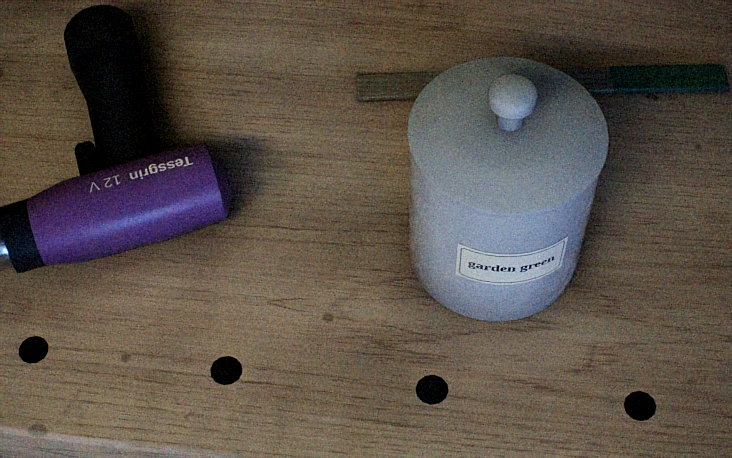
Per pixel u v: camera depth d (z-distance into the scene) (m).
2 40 0.800
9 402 0.632
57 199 0.650
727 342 0.638
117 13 0.752
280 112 0.749
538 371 0.633
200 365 0.643
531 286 0.621
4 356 0.650
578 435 0.609
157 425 0.622
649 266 0.670
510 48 0.776
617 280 0.665
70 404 0.630
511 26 0.788
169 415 0.625
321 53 0.779
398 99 0.750
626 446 0.604
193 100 0.758
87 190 0.651
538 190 0.558
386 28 0.791
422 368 0.637
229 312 0.662
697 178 0.707
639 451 0.602
